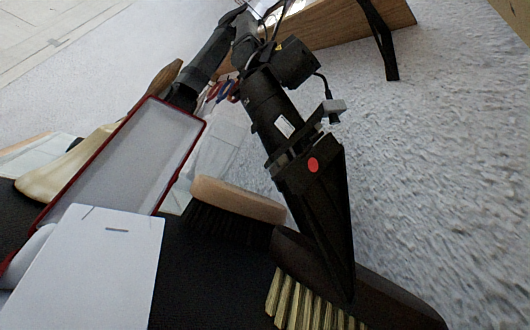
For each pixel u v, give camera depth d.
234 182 0.444
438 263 0.178
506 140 0.199
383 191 0.241
